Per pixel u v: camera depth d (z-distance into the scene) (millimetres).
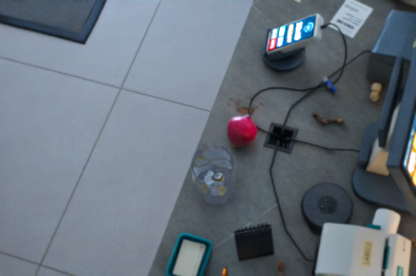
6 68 3085
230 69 1920
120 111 2944
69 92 3005
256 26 1981
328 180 1749
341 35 1947
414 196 1437
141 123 2910
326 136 1806
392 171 1367
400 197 1692
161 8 3179
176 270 1656
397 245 1517
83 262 2649
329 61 1910
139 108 2944
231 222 1715
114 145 2871
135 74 3024
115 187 2784
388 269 1491
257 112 1852
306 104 1853
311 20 1808
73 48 3110
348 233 1532
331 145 1793
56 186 2804
